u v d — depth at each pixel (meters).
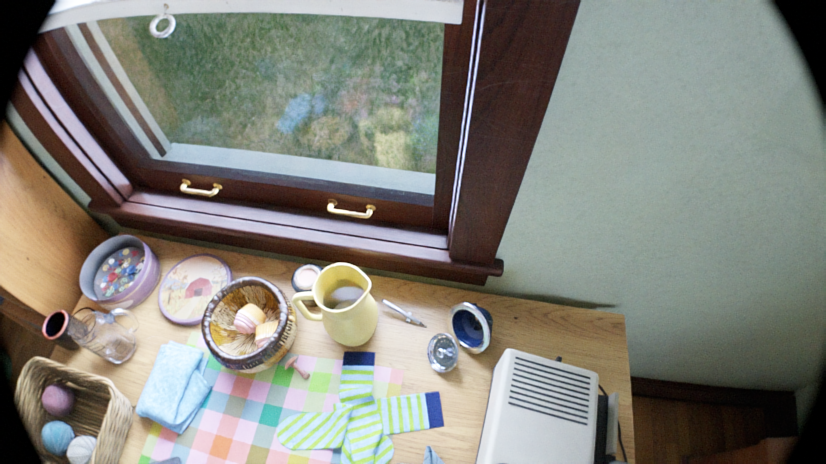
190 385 0.770
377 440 0.724
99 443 0.626
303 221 0.866
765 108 0.410
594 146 0.524
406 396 0.781
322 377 0.803
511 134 0.508
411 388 0.792
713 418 1.408
